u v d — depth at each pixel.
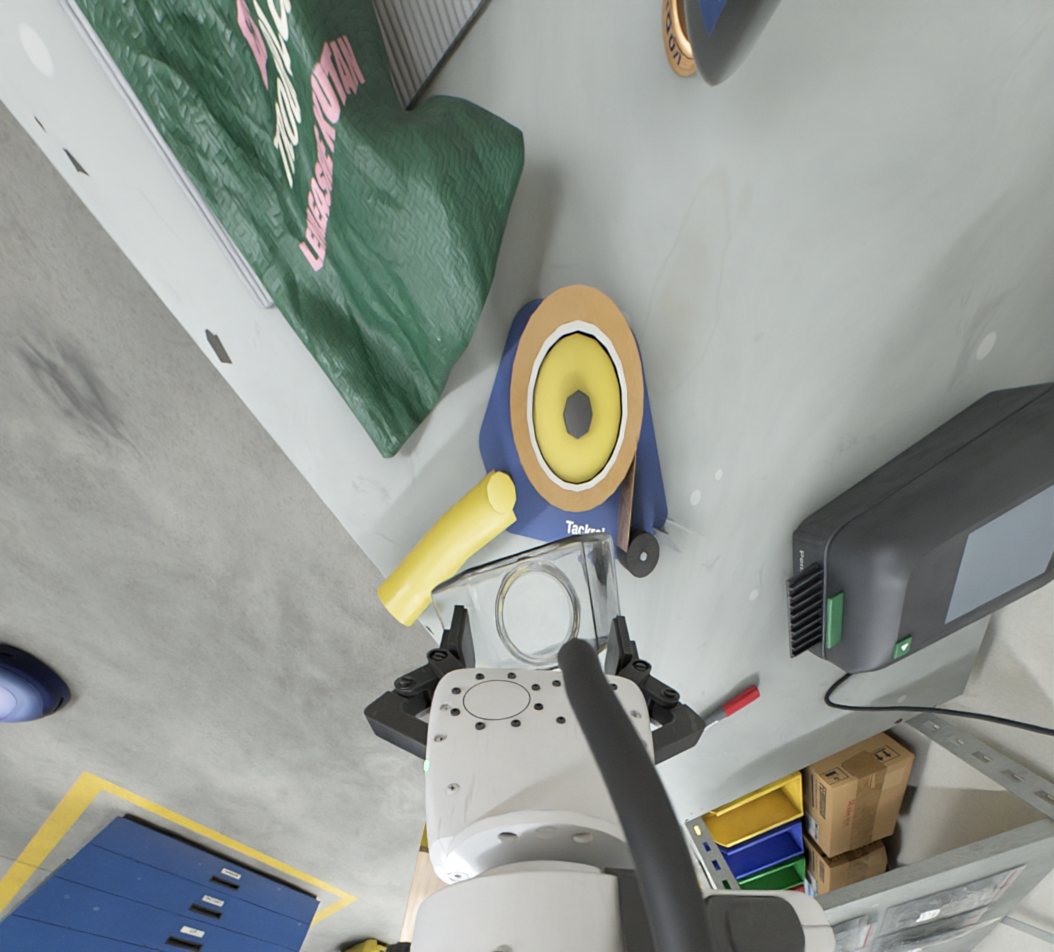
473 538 0.303
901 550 0.272
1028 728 0.354
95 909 1.207
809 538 0.331
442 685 0.151
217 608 0.947
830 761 0.741
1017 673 0.470
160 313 0.625
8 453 0.720
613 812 0.122
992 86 0.208
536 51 0.189
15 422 0.693
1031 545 0.274
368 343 0.246
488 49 0.187
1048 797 0.478
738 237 0.235
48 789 1.285
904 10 0.191
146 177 0.201
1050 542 0.274
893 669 0.484
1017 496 0.251
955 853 0.485
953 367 0.288
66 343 0.637
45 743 1.161
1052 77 0.208
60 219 0.558
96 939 1.181
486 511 0.290
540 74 0.193
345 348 0.242
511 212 0.220
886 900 0.528
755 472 0.321
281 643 1.024
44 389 0.669
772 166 0.219
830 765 0.737
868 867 0.936
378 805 1.513
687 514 0.338
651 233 0.230
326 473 0.292
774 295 0.253
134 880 1.318
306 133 0.178
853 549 0.291
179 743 1.212
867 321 0.266
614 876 0.092
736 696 0.476
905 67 0.202
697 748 0.548
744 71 0.198
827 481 0.331
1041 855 0.476
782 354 0.273
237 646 1.017
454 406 0.274
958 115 0.213
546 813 0.103
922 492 0.272
